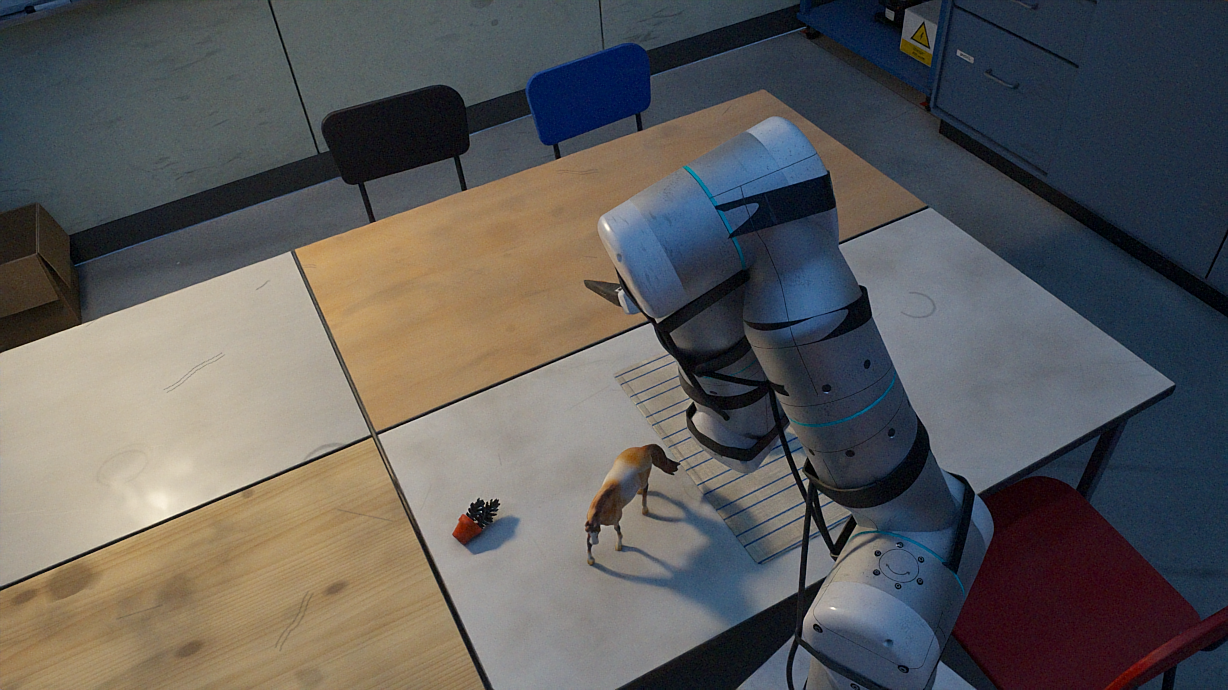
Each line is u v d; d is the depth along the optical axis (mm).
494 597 1312
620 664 1224
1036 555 1610
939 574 824
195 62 3008
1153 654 1141
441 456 1509
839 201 1935
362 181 2381
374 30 3228
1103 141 2715
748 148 730
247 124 3214
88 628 1319
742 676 1960
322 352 1712
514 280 1824
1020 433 1455
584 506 1416
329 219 3307
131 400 1657
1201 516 2155
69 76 2852
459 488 1458
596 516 1219
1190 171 2494
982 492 1381
